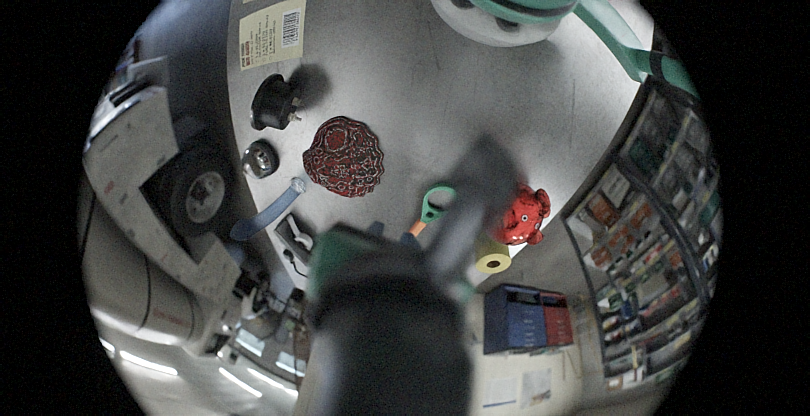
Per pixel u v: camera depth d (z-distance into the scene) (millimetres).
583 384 1384
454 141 248
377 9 131
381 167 297
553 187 253
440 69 181
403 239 165
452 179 63
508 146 232
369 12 135
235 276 2429
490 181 54
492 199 58
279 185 375
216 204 1608
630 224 641
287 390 6469
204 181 1427
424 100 215
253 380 5448
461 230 57
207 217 1477
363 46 171
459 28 124
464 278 88
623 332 562
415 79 197
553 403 1275
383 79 202
